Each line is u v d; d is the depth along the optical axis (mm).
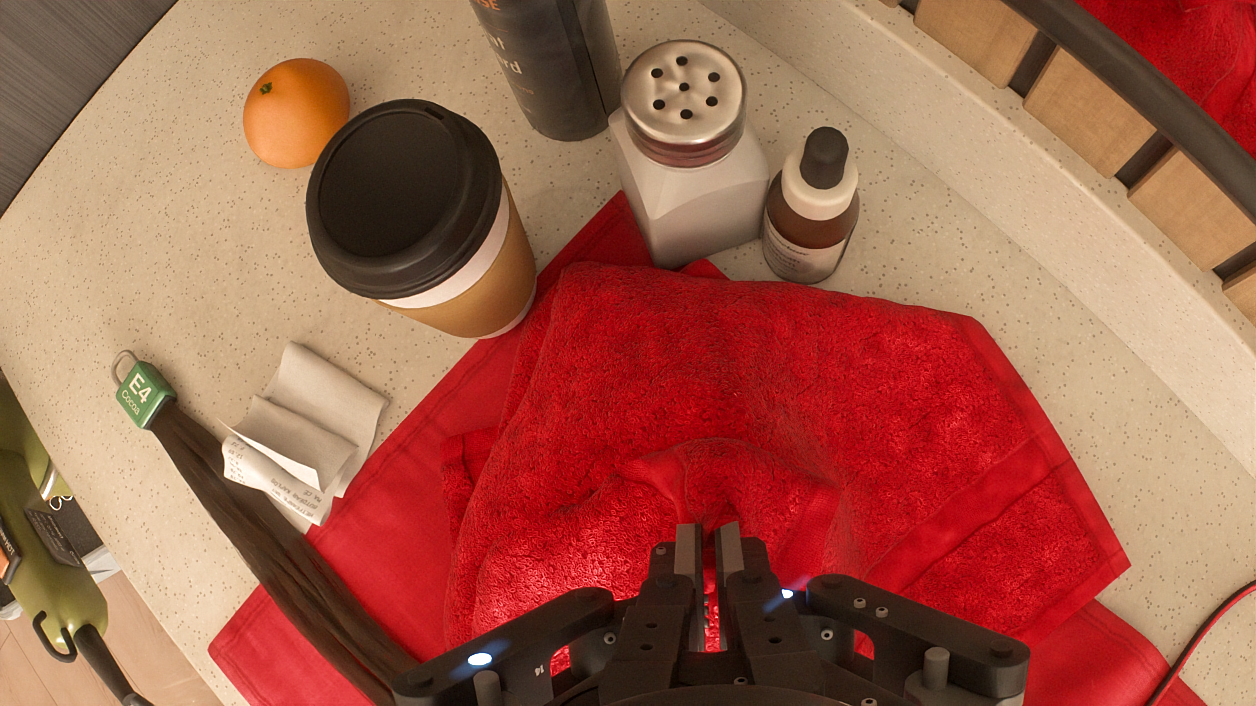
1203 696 284
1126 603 298
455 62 376
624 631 163
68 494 470
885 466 310
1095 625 294
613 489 257
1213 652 287
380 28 386
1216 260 241
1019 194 300
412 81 377
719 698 101
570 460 276
